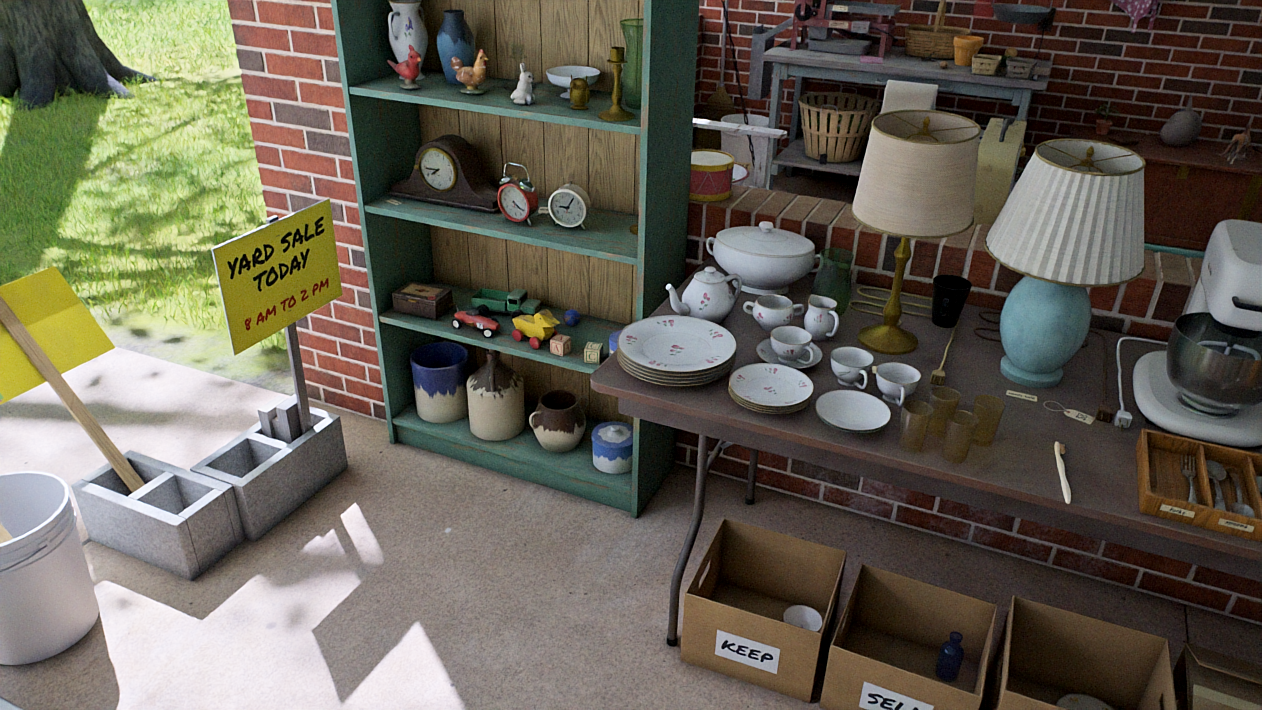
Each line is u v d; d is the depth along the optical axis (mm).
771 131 3904
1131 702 2086
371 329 2922
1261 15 4321
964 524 2580
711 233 2504
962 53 4557
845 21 4716
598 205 2595
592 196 2590
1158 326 2129
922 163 1783
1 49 7491
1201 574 2354
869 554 2558
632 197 2538
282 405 2635
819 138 4960
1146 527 1538
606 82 2417
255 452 2675
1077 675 2112
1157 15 4491
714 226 2491
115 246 4773
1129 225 1699
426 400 2881
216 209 5282
